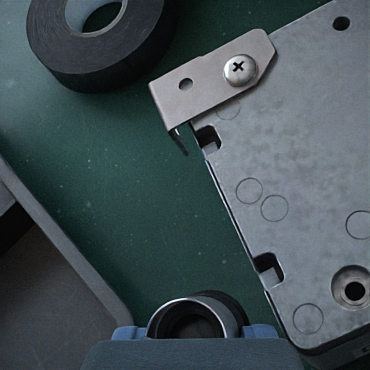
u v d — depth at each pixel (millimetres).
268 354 89
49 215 272
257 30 241
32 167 318
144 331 201
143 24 304
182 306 194
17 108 335
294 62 233
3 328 288
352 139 216
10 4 364
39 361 276
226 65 236
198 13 320
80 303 280
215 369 84
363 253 201
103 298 250
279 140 224
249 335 195
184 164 292
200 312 195
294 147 221
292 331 199
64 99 327
